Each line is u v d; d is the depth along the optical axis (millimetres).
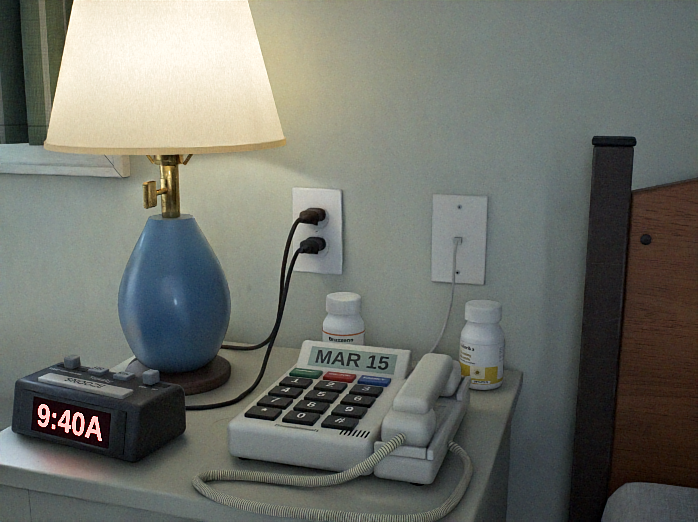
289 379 889
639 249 898
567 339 1040
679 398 917
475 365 971
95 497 757
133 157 1172
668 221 883
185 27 837
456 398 867
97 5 842
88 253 1229
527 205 1020
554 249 1022
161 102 828
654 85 948
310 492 736
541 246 1026
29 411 834
